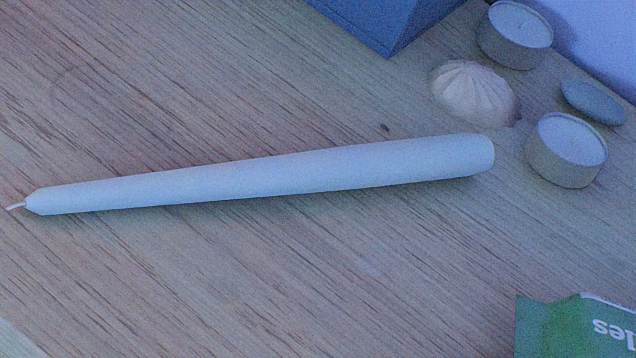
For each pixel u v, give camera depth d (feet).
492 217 2.572
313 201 2.477
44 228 2.275
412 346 2.319
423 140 2.542
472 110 2.727
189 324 2.226
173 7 2.720
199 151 2.483
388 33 2.759
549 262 2.534
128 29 2.644
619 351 2.264
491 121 2.734
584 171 2.652
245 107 2.589
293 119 2.602
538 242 2.561
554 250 2.558
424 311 2.376
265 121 2.578
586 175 2.662
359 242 2.441
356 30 2.796
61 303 2.186
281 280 2.337
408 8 2.713
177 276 2.283
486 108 2.732
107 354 2.146
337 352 2.268
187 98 2.563
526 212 2.605
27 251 2.235
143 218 2.345
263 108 2.600
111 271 2.254
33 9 2.610
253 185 2.398
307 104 2.639
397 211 2.516
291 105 2.626
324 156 2.455
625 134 2.834
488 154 2.578
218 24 2.722
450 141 2.555
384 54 2.782
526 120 2.780
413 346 2.319
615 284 2.542
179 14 2.711
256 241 2.379
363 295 2.363
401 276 2.415
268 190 2.416
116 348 2.158
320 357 2.252
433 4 2.796
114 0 2.687
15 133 2.394
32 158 2.367
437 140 2.549
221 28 2.717
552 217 2.615
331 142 2.589
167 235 2.335
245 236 2.380
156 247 2.312
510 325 2.408
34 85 2.481
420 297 2.395
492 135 2.723
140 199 2.326
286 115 2.604
